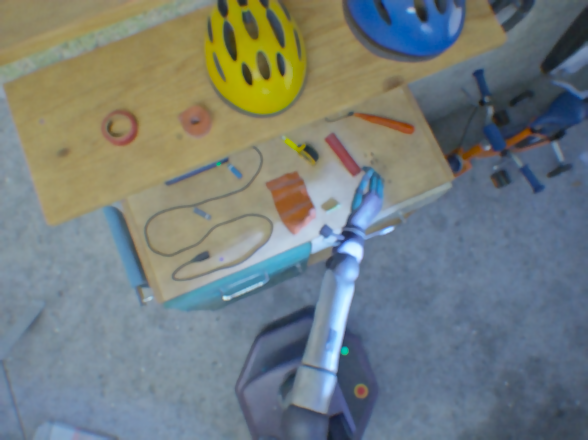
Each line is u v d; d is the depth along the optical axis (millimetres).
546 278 2093
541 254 2113
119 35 827
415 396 2003
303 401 948
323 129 1281
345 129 1280
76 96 809
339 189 1249
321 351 993
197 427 1985
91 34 802
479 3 837
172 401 2006
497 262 2108
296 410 942
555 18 1621
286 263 1380
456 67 1670
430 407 1994
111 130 796
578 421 1980
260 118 799
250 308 2077
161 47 825
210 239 1226
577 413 1986
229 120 799
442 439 1970
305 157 1215
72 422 1992
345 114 1288
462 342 2044
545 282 2090
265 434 1389
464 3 737
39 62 809
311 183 1252
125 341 2054
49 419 1995
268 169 1260
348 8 799
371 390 1767
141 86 811
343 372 1780
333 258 1084
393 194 1245
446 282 2093
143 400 2007
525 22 1542
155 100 806
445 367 2025
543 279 2092
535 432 1973
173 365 2033
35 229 2150
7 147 2225
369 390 1767
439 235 2133
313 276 2101
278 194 1224
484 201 2161
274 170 1260
